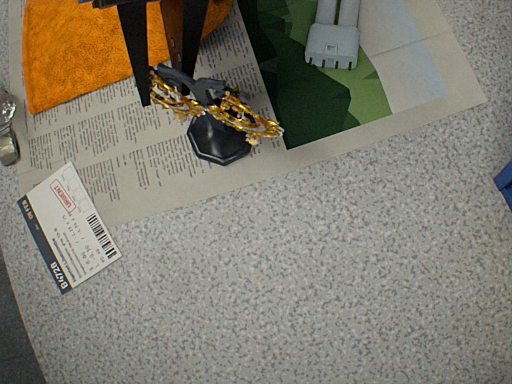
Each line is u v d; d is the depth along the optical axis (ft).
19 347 3.892
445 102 1.458
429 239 1.311
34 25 1.624
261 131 1.285
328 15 1.519
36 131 1.505
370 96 1.480
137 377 1.199
